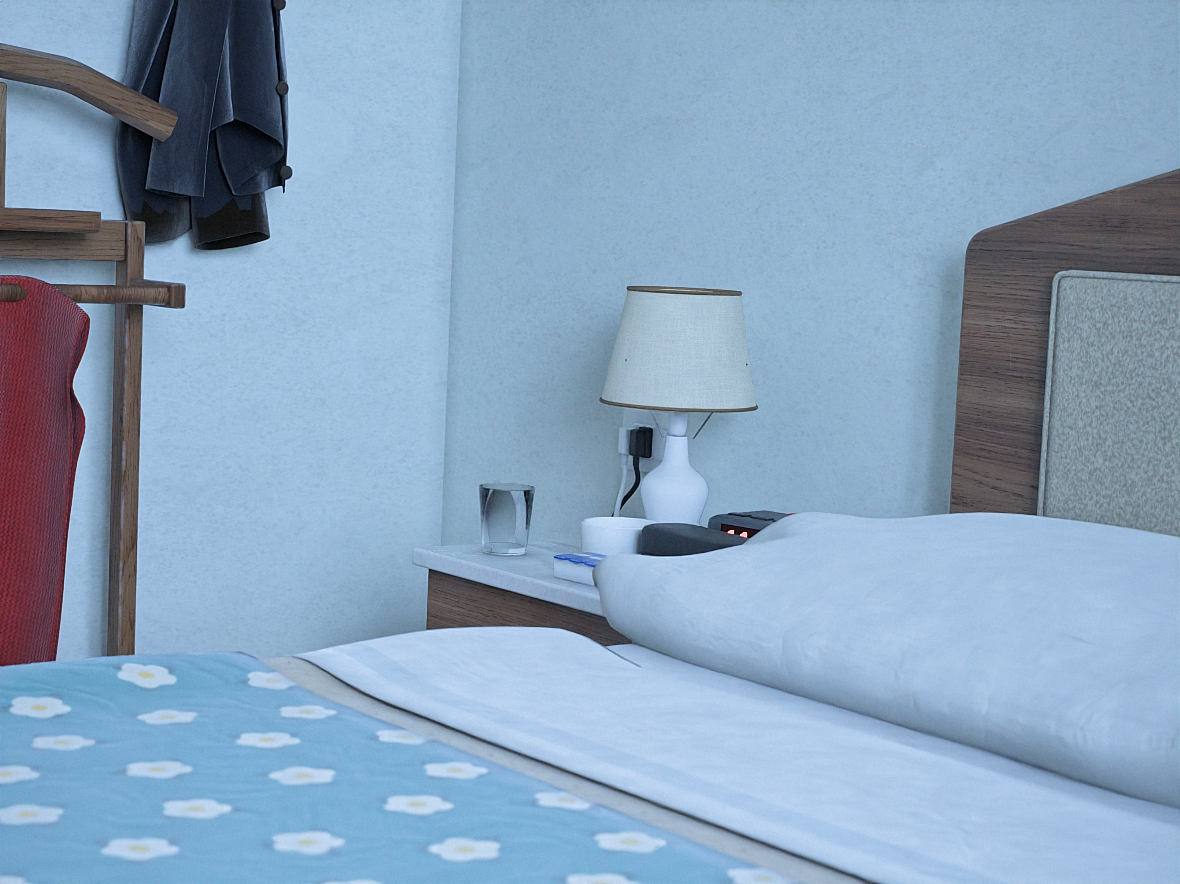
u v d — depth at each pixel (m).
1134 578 1.707
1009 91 2.376
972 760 1.637
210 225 2.895
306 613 3.140
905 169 2.500
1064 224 2.226
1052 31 2.327
